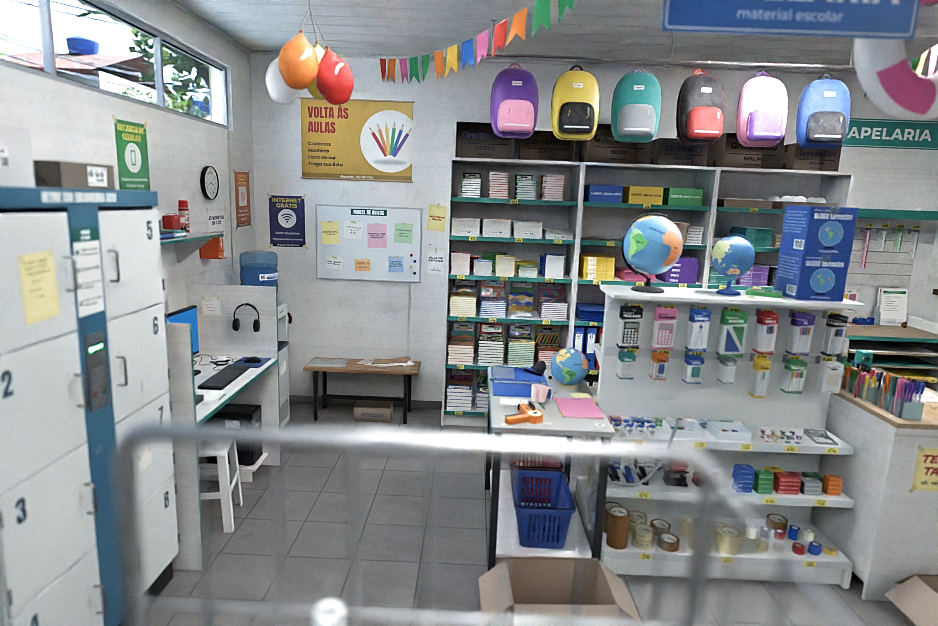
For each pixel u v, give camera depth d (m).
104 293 2.177
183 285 3.793
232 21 3.913
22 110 2.402
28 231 1.791
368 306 5.098
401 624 2.586
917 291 4.981
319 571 2.928
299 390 5.254
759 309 3.075
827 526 3.177
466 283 5.004
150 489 2.545
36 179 2.123
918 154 4.773
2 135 1.786
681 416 3.146
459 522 3.420
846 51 4.075
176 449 2.782
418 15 3.633
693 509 3.303
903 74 2.102
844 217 2.895
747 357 3.127
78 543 2.083
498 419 2.824
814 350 3.119
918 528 2.792
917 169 4.795
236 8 3.631
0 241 1.687
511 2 3.331
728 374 2.993
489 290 5.001
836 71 4.648
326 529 3.297
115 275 2.235
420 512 3.512
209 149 4.082
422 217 4.946
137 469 2.438
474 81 4.735
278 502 0.698
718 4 1.882
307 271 5.051
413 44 4.325
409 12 3.581
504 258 4.617
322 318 5.126
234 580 2.836
